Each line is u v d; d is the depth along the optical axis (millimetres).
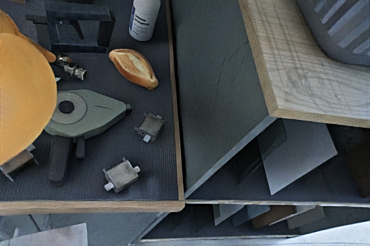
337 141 1009
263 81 362
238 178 796
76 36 744
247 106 409
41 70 218
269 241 1591
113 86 699
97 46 717
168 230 1313
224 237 1390
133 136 644
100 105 617
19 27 699
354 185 926
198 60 642
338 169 941
